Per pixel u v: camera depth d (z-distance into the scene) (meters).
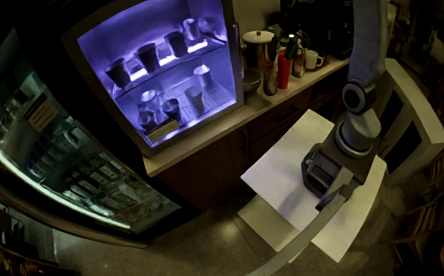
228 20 0.390
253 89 0.687
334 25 0.705
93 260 1.000
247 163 0.996
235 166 0.935
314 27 0.771
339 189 0.239
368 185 0.464
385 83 1.021
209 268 0.983
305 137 0.660
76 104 0.296
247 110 0.668
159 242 1.150
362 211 0.415
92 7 0.196
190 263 1.021
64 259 0.931
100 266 0.967
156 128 0.520
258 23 1.028
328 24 0.673
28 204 0.289
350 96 0.296
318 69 0.787
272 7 0.972
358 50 0.234
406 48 1.893
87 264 0.956
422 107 0.610
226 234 1.145
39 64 0.176
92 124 0.356
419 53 1.520
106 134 0.405
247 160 0.967
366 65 0.230
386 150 1.086
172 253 1.083
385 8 0.128
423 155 0.556
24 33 0.102
